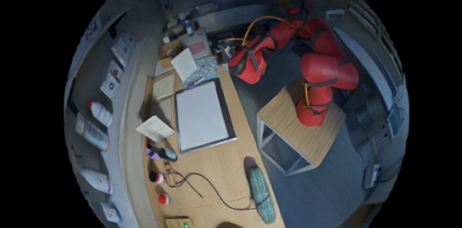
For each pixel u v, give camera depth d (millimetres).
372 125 1168
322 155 579
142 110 826
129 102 684
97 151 312
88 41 151
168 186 632
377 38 482
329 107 687
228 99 830
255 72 647
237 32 2303
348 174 1162
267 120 708
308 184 1247
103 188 196
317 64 362
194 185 627
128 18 615
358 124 1410
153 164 700
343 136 1402
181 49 1160
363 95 1056
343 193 1064
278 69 2009
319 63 359
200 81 912
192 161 688
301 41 2309
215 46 2163
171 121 800
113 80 407
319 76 377
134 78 782
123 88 443
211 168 661
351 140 1349
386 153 774
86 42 133
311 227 963
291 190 1256
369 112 1151
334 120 647
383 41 383
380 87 661
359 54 864
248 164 649
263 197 503
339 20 1044
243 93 1884
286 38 584
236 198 578
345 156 1282
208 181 625
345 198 1017
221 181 625
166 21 1698
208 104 807
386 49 391
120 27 531
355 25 841
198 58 1077
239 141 708
